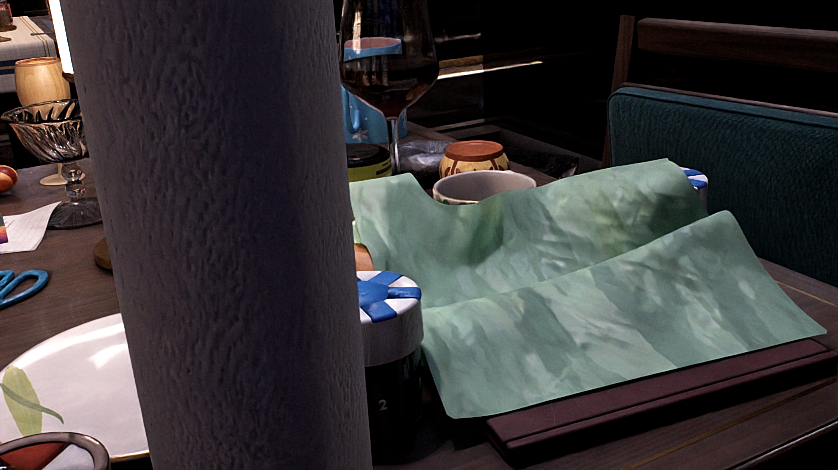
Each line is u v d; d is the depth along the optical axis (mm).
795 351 511
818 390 491
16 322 634
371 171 709
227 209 293
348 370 345
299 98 289
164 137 285
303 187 299
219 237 297
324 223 312
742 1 3168
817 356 504
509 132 3833
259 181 291
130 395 509
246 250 300
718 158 1037
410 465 444
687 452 442
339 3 5359
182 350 317
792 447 447
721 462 433
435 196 681
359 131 1071
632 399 470
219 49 274
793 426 459
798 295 608
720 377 487
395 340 444
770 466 441
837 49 942
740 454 438
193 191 291
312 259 309
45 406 500
